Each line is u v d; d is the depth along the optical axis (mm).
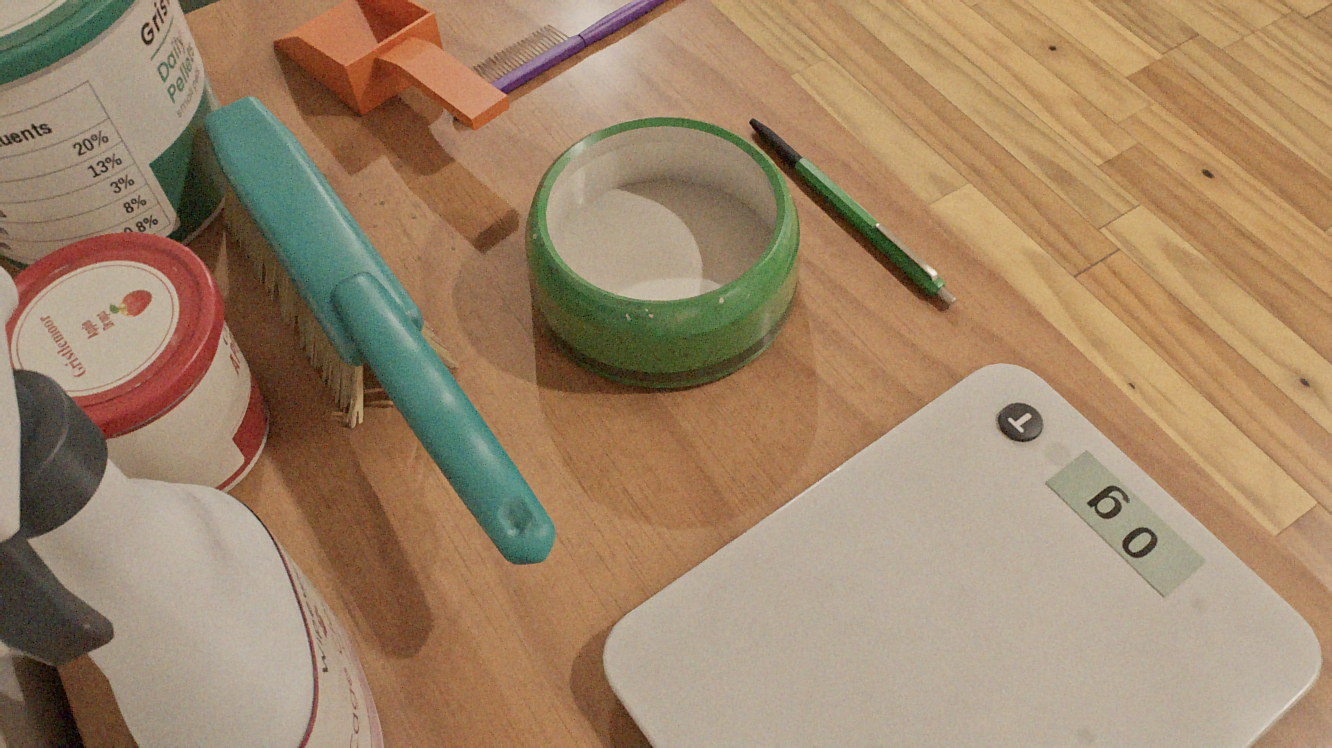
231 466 442
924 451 435
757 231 511
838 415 466
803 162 535
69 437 224
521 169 549
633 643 394
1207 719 374
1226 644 388
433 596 425
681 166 521
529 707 400
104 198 475
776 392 473
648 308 435
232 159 474
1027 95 1735
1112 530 413
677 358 454
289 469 457
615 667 389
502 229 527
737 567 409
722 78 582
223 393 418
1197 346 1464
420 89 538
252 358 489
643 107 571
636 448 459
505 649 412
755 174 495
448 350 489
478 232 526
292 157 474
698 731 376
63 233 482
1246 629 391
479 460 372
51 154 445
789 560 410
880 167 544
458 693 404
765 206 504
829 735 375
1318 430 1388
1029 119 1705
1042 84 1748
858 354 482
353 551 436
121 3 425
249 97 496
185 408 400
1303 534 1310
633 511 443
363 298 419
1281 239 1562
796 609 400
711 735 375
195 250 524
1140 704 377
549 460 457
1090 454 432
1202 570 404
